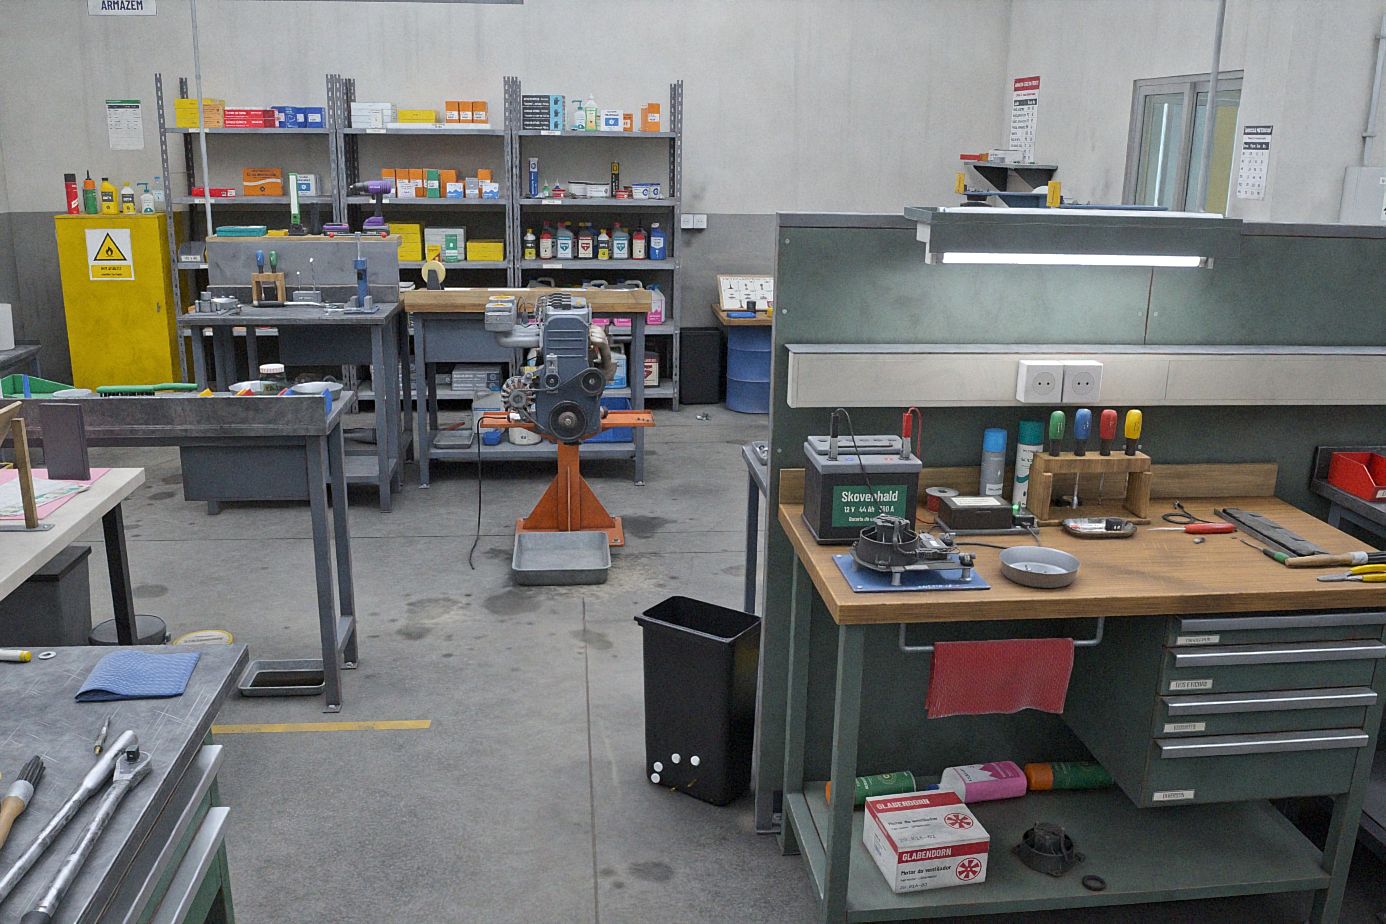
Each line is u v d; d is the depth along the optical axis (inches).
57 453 114.84
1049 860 94.58
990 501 95.94
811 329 98.82
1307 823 114.01
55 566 131.41
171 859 62.36
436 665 146.55
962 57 289.22
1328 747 89.20
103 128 272.63
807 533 94.54
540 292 212.43
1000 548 91.73
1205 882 93.54
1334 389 101.15
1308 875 94.37
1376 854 99.84
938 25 286.51
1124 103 228.79
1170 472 105.20
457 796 117.24
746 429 270.34
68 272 263.78
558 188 282.08
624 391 286.34
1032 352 97.29
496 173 285.22
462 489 220.40
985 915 100.06
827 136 291.12
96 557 181.15
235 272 208.09
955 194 298.41
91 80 269.45
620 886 103.43
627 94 283.40
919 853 91.45
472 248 277.39
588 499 196.93
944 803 97.09
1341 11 173.57
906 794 98.41
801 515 97.68
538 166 285.82
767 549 103.90
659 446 253.95
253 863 105.28
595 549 188.99
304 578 174.48
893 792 103.97
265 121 260.71
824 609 105.98
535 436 226.57
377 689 139.77
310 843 108.62
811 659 107.21
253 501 210.81
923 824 94.01
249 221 282.06
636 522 203.13
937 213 88.53
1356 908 100.73
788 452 101.56
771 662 106.86
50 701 62.23
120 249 263.66
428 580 174.74
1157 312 101.63
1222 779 90.32
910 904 90.72
